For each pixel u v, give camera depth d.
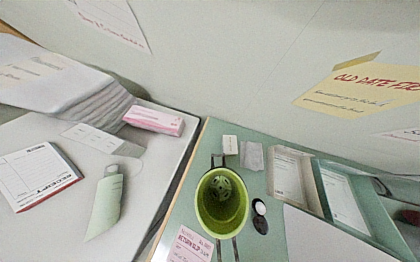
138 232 0.284
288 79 0.234
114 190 0.286
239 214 0.221
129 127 0.390
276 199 0.353
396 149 0.353
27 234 0.279
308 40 0.179
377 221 0.356
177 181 0.434
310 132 0.377
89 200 0.301
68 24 0.305
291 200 0.355
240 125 0.473
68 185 0.305
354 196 0.391
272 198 0.352
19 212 0.284
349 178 0.414
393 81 0.209
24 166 0.315
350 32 0.169
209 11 0.181
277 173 0.384
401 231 0.360
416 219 0.378
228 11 0.174
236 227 0.203
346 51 0.184
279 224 0.328
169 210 0.305
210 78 0.289
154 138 0.383
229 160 0.385
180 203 0.313
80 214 0.291
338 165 0.379
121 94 0.339
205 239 0.291
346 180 0.409
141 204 0.304
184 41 0.229
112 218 0.269
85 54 0.378
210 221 0.218
